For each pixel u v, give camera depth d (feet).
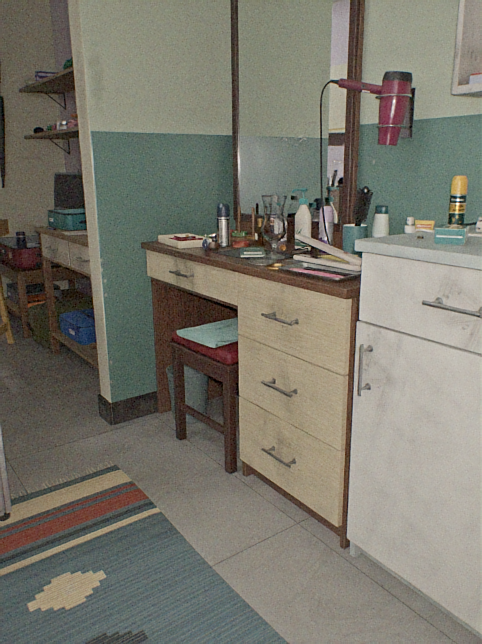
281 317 5.074
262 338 5.368
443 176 5.123
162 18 6.683
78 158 12.457
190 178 7.359
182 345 6.593
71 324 9.501
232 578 4.657
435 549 4.049
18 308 11.811
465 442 3.690
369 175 5.822
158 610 4.314
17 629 4.152
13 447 6.875
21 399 8.298
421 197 5.351
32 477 6.205
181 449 6.785
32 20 12.192
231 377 5.933
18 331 11.754
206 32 7.059
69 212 9.853
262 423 5.608
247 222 7.515
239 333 5.681
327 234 5.810
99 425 7.437
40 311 10.365
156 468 6.363
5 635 4.101
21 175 12.718
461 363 3.616
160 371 7.617
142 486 6.008
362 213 5.502
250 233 7.500
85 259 8.008
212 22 7.079
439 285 3.654
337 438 4.720
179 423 6.934
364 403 4.392
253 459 5.856
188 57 6.985
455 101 4.908
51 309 10.008
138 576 4.672
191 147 7.272
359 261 4.910
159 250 6.718
